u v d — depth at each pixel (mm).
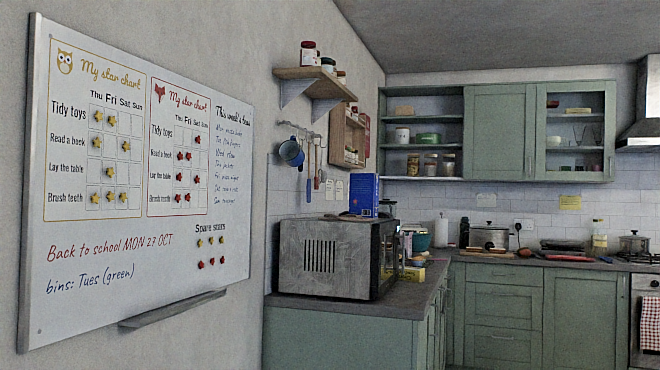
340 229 1824
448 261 3168
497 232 3631
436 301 2516
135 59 1136
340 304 1791
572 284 3247
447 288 3334
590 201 3741
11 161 852
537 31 3068
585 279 3226
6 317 849
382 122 4032
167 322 1296
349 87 3064
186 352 1385
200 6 1418
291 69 1890
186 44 1354
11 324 859
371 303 1790
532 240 3851
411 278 2290
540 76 3871
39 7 900
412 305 1775
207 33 1457
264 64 1847
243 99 1689
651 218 3623
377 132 3921
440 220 3915
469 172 3695
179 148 1311
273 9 1917
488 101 3676
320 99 2368
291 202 2126
